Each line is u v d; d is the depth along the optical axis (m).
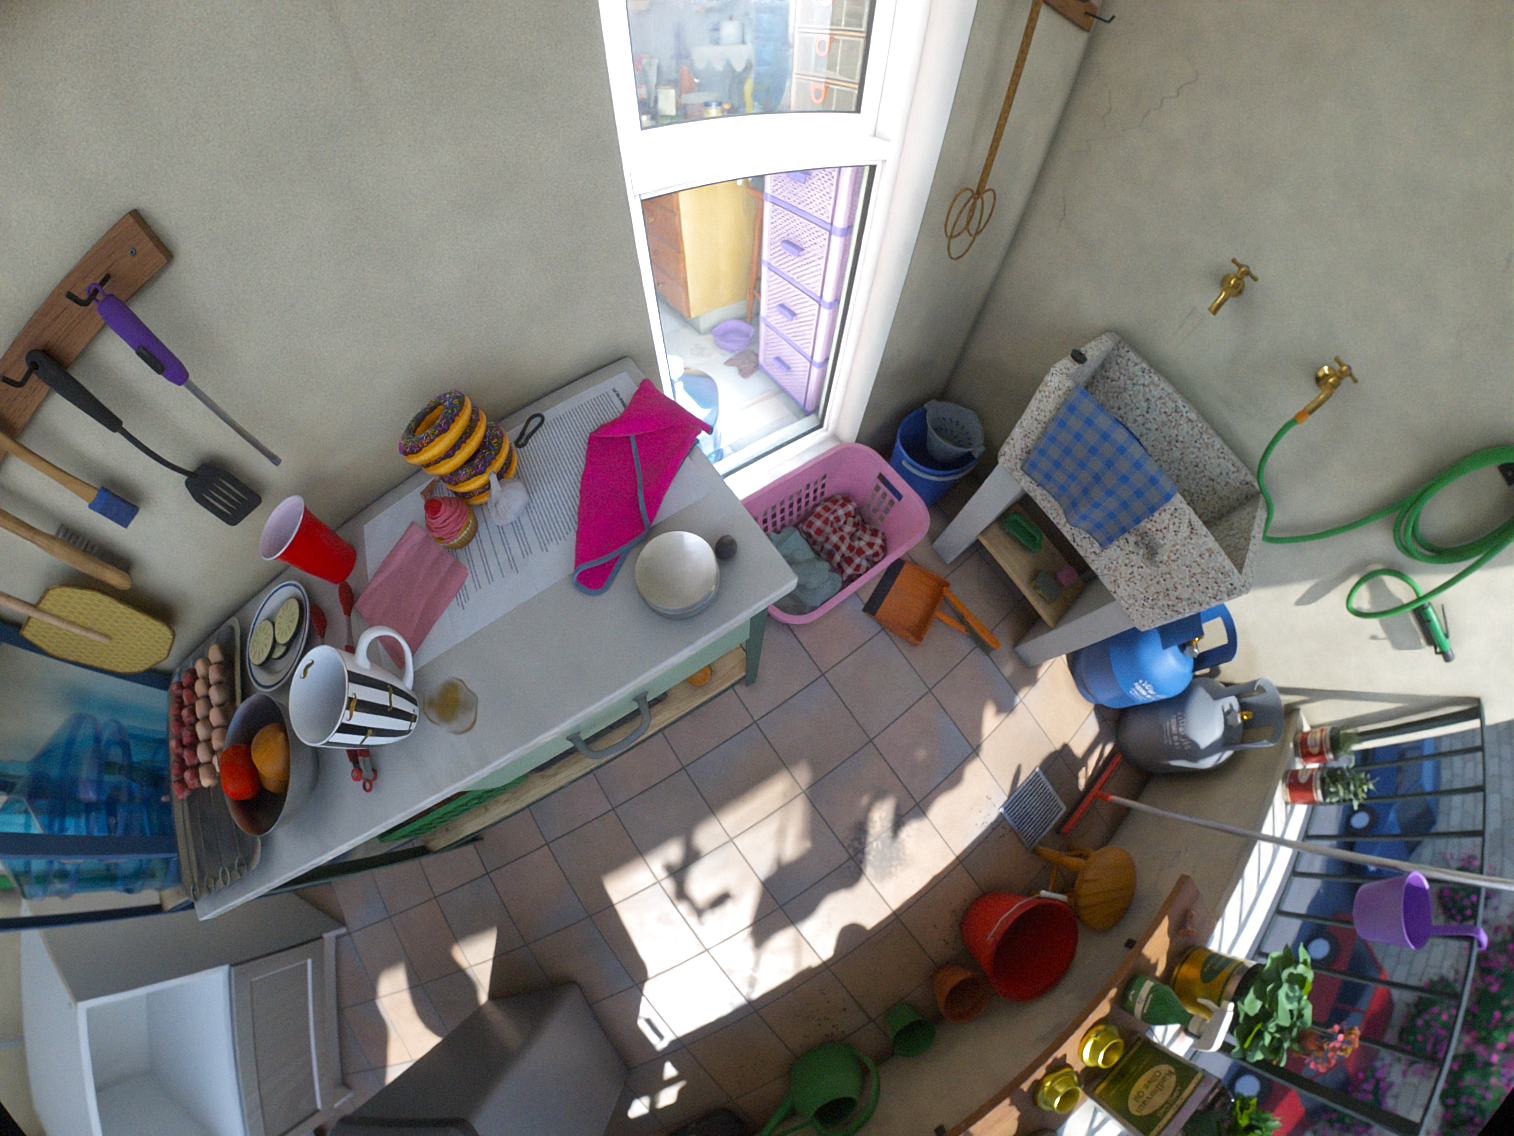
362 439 0.421
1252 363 0.511
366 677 0.288
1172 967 0.361
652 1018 0.733
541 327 0.491
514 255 0.390
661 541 0.428
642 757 1.101
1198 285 0.543
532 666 0.397
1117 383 0.840
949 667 1.226
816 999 0.773
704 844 0.994
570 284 0.467
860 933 0.868
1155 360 0.736
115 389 0.131
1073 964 0.609
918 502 1.180
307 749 0.290
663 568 0.415
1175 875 0.598
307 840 0.272
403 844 0.881
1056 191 0.708
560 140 0.310
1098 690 1.052
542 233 0.389
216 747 0.272
